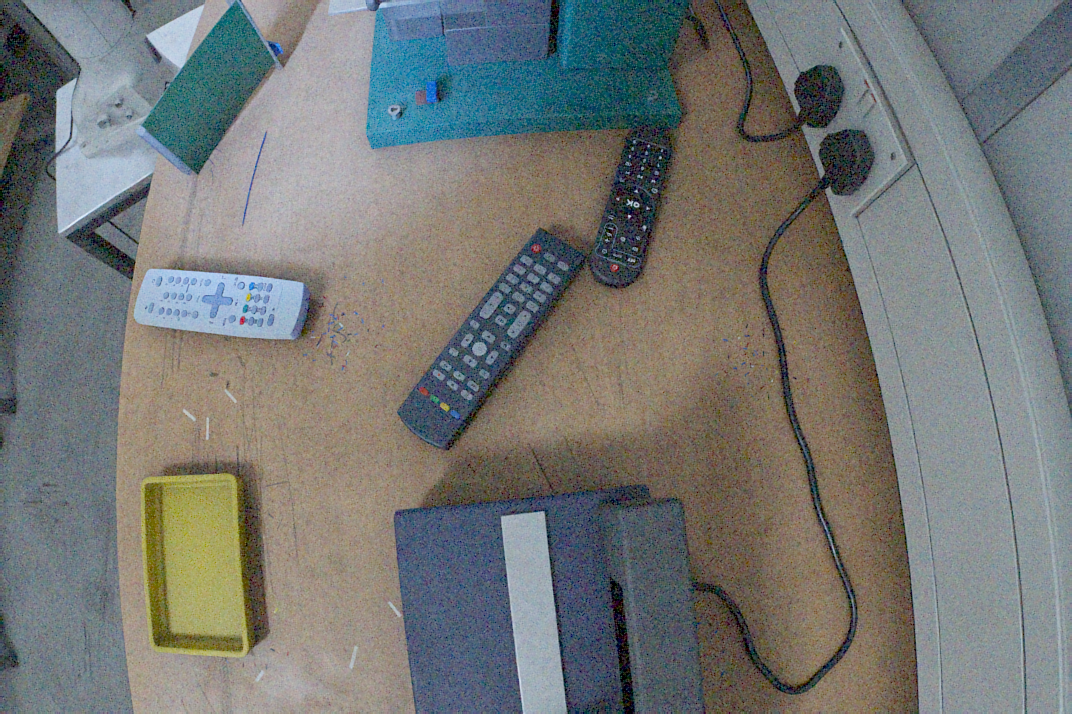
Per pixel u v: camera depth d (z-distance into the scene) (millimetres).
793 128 448
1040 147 251
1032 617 236
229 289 423
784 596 401
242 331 415
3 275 1314
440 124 471
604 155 498
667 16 427
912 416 364
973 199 284
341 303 448
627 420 434
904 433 374
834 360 456
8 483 1148
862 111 359
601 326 453
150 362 426
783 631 394
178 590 374
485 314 424
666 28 442
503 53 483
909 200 339
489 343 419
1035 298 268
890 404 391
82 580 1104
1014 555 257
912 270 349
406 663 376
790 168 509
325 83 511
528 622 323
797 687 378
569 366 443
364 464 415
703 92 528
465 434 425
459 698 311
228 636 368
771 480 426
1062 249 249
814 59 421
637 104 488
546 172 490
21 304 1292
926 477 348
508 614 327
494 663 318
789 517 419
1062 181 239
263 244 460
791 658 388
